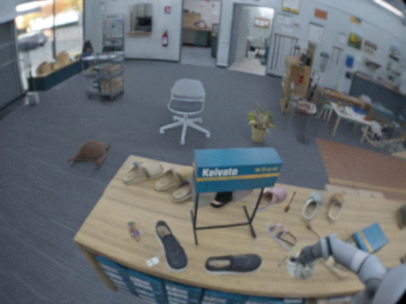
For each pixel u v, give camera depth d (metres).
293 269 0.914
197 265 0.947
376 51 4.827
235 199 1.162
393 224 1.064
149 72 5.911
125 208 1.197
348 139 3.649
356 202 1.277
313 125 3.964
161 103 4.242
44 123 3.469
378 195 1.414
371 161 3.093
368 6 4.116
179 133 3.396
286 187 1.407
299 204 1.282
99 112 3.852
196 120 3.507
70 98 4.386
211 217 1.192
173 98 3.312
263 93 5.090
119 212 1.169
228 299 0.987
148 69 6.161
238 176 0.869
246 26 6.886
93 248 0.956
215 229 1.127
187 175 1.387
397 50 4.446
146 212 1.189
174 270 0.892
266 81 5.933
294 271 0.901
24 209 1.922
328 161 3.030
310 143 3.413
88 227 1.056
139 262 0.933
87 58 3.964
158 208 1.220
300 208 1.254
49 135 3.160
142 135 3.296
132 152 2.946
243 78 5.934
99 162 2.637
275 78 6.312
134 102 4.238
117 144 3.073
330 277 0.844
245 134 3.491
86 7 5.930
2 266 1.269
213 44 7.541
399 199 2.294
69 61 5.560
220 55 6.446
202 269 0.930
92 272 1.536
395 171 2.872
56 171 2.503
